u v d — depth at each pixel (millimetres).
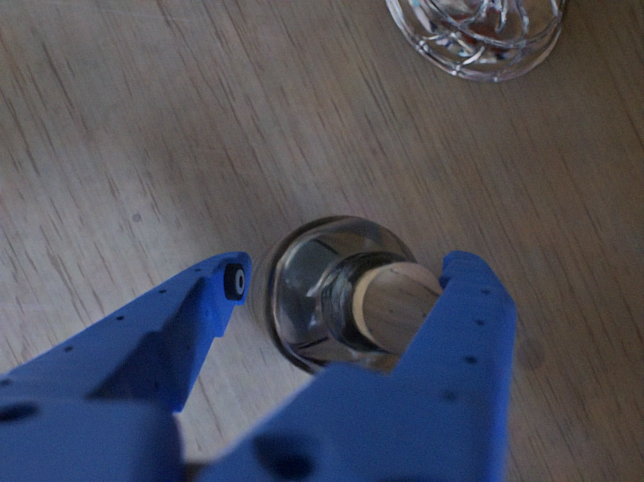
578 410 206
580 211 212
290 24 188
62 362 73
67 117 170
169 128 177
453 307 81
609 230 214
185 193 177
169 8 179
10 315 163
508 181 205
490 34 190
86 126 171
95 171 171
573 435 205
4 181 164
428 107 199
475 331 74
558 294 207
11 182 165
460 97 202
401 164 195
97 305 169
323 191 188
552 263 207
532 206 207
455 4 187
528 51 195
